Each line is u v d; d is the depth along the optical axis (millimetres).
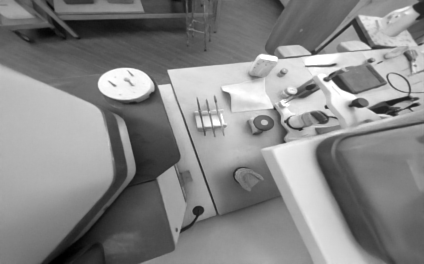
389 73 457
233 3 1715
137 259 122
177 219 165
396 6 931
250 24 1641
